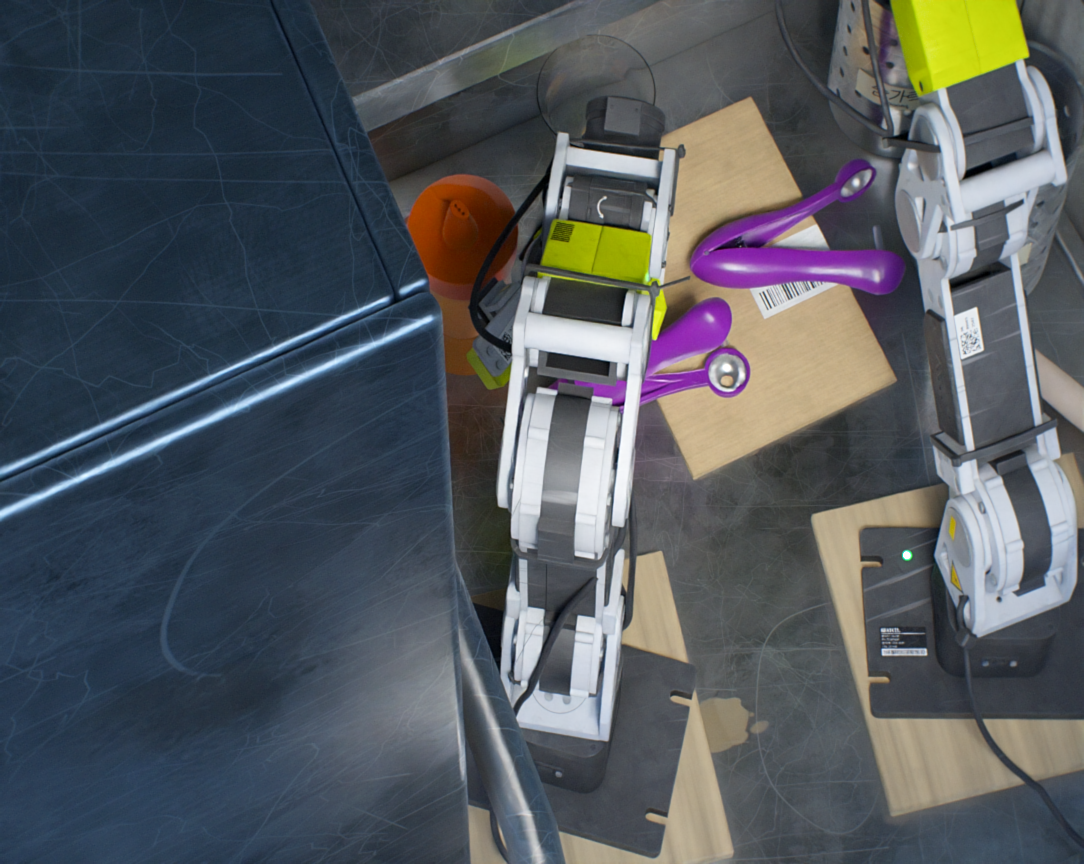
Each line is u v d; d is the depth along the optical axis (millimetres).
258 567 804
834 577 1777
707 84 1975
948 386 1611
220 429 730
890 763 1716
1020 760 1718
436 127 1910
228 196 759
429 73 1355
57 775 849
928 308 1620
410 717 952
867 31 1549
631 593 1582
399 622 884
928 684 1732
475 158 1944
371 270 747
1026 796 1717
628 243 1512
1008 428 1623
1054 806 1694
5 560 729
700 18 1967
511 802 1053
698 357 1862
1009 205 1550
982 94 1503
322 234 753
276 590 822
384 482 801
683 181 1931
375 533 825
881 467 1827
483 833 1693
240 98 774
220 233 753
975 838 1704
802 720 1740
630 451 1416
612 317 1426
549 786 1698
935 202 1524
